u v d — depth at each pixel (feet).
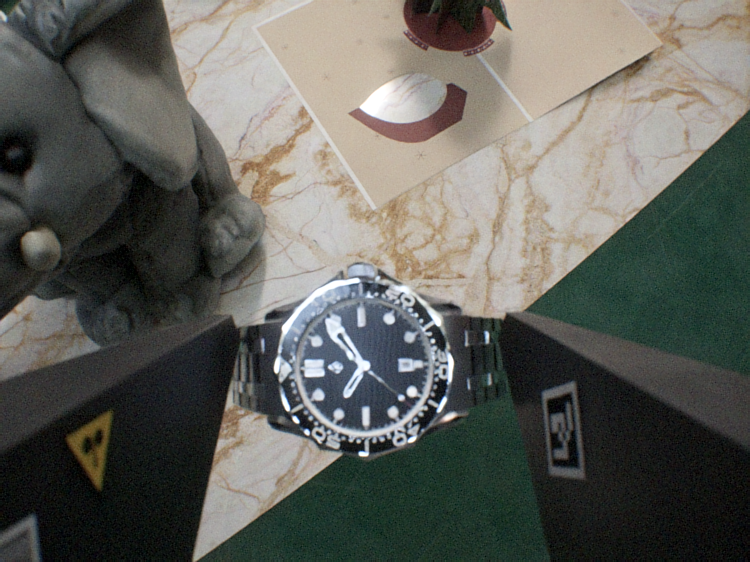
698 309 1.070
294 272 1.086
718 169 1.157
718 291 1.081
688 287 1.083
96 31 0.574
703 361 1.042
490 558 0.950
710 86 1.212
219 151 0.977
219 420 0.343
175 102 0.744
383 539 0.961
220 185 0.962
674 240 1.110
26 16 0.481
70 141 0.521
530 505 0.975
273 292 1.076
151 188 0.755
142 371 0.224
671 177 1.144
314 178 1.138
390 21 1.242
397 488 0.985
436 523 0.968
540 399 0.298
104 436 0.184
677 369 0.202
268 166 1.146
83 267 0.853
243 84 1.200
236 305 1.069
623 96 1.197
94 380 0.200
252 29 1.238
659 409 0.167
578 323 1.064
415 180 1.133
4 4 1.295
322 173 1.141
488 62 1.212
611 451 0.203
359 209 1.120
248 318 1.063
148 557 0.216
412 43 1.224
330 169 1.144
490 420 1.017
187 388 0.283
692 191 1.141
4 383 0.190
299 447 1.000
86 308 0.948
